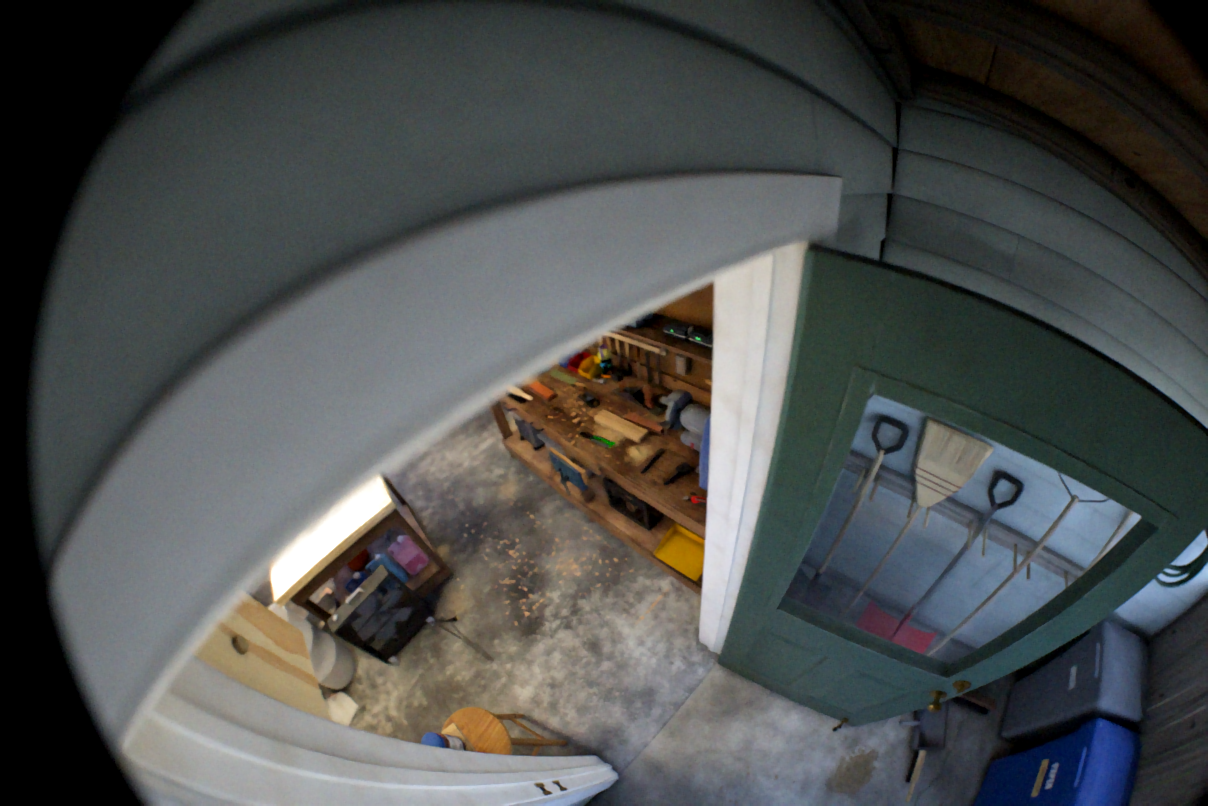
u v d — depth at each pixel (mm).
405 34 62
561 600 2064
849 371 471
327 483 108
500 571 2204
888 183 781
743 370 650
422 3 56
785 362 582
